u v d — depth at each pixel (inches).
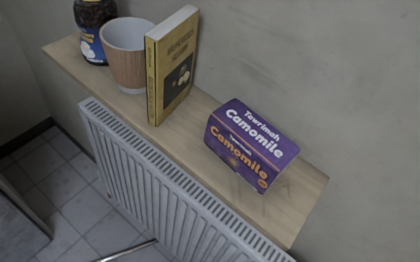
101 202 55.58
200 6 17.43
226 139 16.58
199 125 19.84
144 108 19.97
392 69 12.44
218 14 16.93
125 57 17.28
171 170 28.54
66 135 62.92
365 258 21.49
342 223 20.87
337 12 12.55
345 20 12.54
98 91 20.26
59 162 59.26
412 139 13.70
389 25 11.49
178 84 18.71
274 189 17.63
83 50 20.88
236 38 17.14
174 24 14.71
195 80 22.05
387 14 11.31
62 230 50.98
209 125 17.16
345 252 22.70
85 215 53.47
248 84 18.72
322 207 21.29
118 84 20.10
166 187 28.83
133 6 21.53
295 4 13.60
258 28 15.76
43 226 46.11
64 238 50.19
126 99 20.22
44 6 31.65
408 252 18.28
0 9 41.65
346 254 22.77
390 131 14.25
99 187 57.41
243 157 16.26
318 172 19.00
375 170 16.25
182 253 40.55
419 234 16.85
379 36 11.99
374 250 20.29
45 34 36.45
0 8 41.37
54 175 57.28
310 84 15.75
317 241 24.36
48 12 31.91
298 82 16.17
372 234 19.46
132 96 20.49
